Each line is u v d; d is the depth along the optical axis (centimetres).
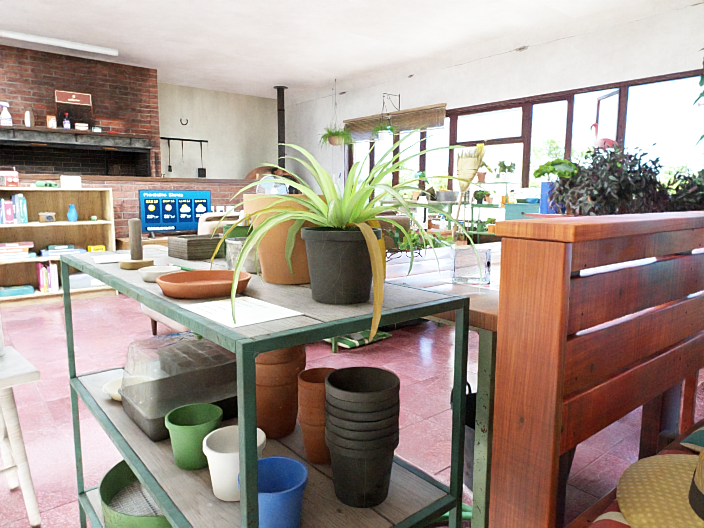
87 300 437.6
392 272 122.3
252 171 848.9
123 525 116.2
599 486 161.7
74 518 144.5
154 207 485.4
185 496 80.7
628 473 81.2
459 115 642.5
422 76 670.3
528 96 554.6
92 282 452.5
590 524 75.8
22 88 611.2
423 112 670.1
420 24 517.0
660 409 109.0
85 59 651.5
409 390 240.1
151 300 74.4
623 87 487.9
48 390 237.9
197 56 641.9
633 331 90.1
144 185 500.2
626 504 73.0
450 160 657.4
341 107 805.9
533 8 471.2
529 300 69.1
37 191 439.5
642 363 94.9
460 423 79.0
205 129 845.8
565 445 78.4
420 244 341.1
